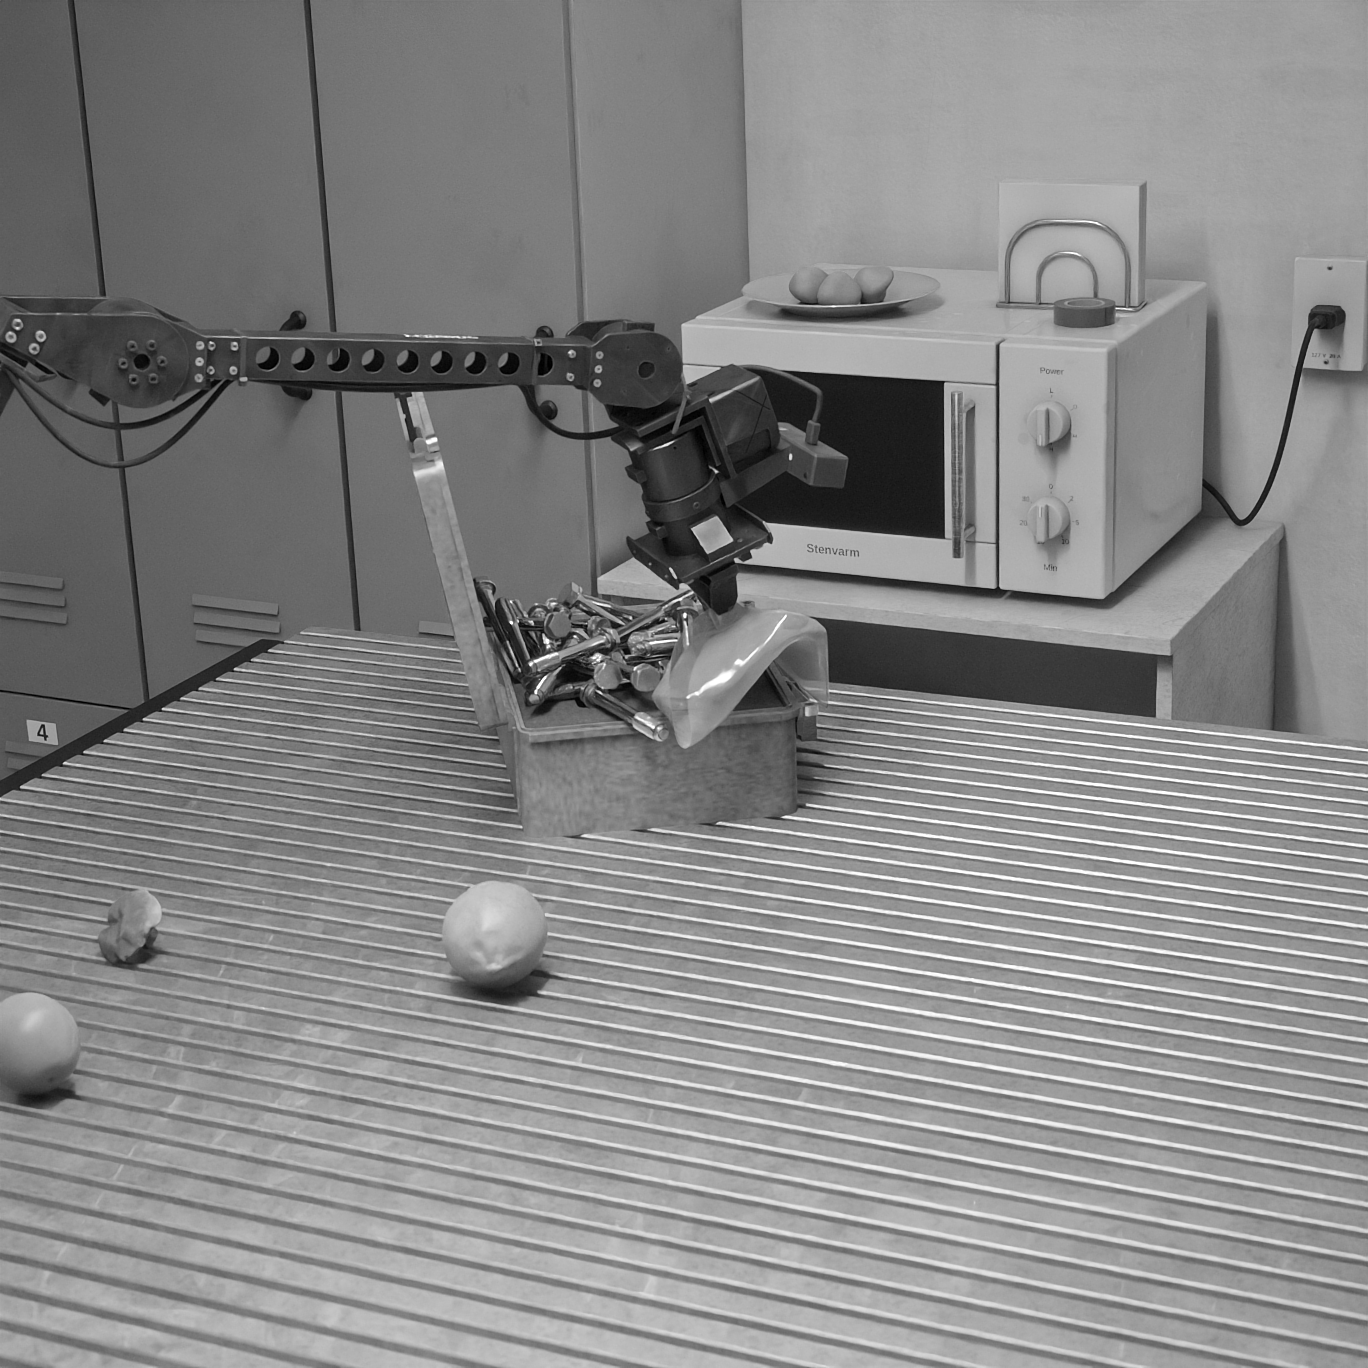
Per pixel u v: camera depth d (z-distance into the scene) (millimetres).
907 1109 1738
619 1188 1655
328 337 2007
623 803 2204
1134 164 2914
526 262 2799
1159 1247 1568
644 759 2194
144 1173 1695
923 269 3009
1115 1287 1528
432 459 2095
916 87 2996
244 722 2512
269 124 2886
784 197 3108
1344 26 2772
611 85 2795
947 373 2662
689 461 2129
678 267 2983
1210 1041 1821
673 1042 1842
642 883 2106
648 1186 1656
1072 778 2286
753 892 2083
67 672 3256
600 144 2787
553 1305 1532
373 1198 1655
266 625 3096
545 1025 1874
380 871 2149
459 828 2230
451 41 2757
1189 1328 1486
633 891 2092
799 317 2776
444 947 1918
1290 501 2954
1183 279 2930
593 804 2200
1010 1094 1755
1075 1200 1621
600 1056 1826
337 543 3018
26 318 1890
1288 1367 1449
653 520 2157
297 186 2894
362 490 2980
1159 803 2225
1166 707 2634
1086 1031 1834
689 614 2308
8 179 3064
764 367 2180
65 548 3196
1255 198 2868
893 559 2752
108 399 1950
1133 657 3080
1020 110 2952
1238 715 2883
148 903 1997
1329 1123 1702
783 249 3129
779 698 2249
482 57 2747
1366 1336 1472
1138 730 2392
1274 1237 1573
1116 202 2716
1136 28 2868
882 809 2235
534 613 2382
